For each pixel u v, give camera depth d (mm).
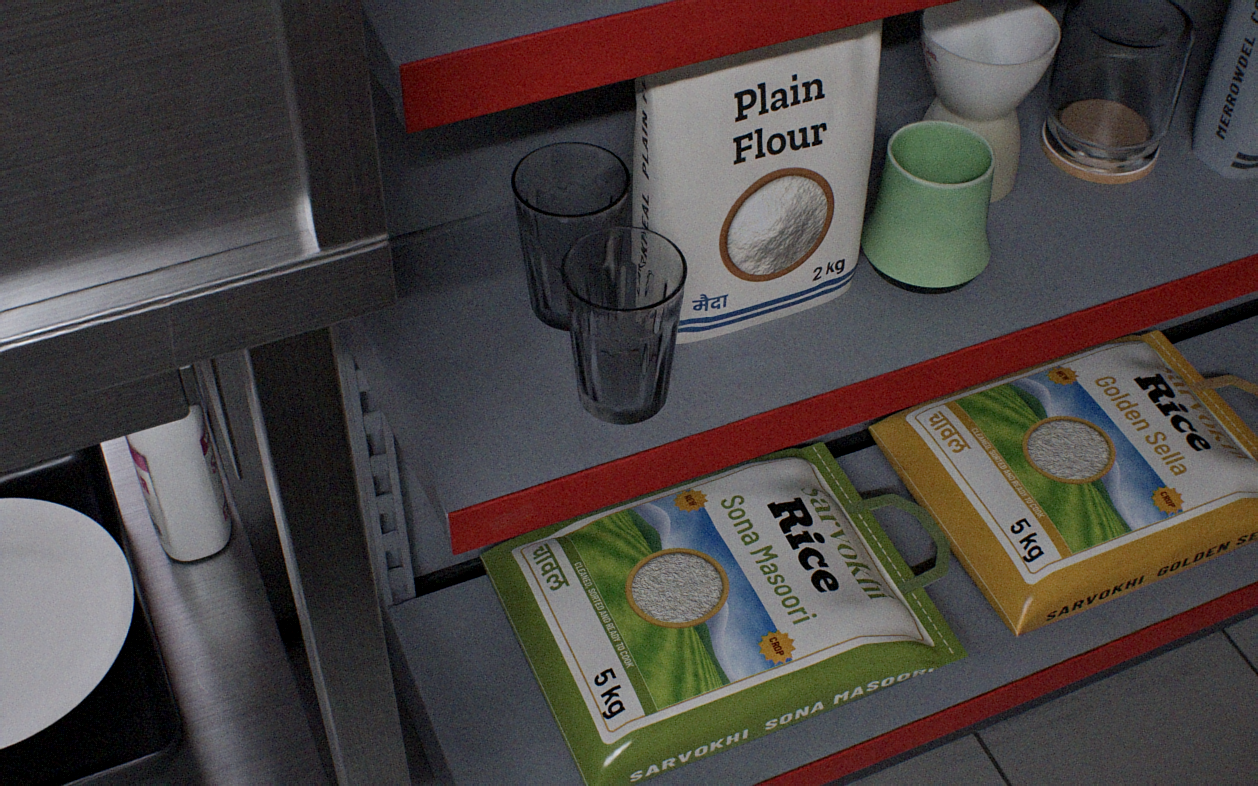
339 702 891
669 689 1296
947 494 1464
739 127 996
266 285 642
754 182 1023
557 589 1364
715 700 1296
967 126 1182
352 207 634
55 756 1100
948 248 1119
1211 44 1380
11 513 1216
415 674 1406
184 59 577
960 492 1456
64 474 1281
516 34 787
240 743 1114
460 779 1334
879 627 1357
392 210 1180
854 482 1567
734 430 1059
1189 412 1530
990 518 1430
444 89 782
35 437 779
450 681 1402
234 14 573
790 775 1340
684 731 1286
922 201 1096
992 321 1130
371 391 1289
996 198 1221
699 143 993
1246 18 1169
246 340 656
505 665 1414
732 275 1070
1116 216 1213
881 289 1152
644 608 1348
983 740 1527
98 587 1179
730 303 1087
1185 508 1437
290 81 585
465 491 1016
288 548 793
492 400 1071
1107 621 1453
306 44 576
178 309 631
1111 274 1167
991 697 1400
